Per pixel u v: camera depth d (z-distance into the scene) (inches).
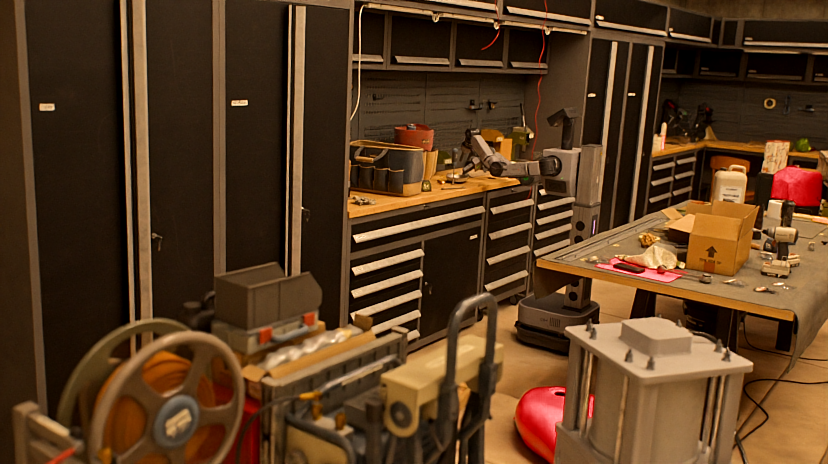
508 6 190.20
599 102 242.94
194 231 125.28
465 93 218.64
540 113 242.89
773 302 129.10
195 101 121.12
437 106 208.84
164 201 119.69
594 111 241.09
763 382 177.27
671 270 141.94
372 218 161.55
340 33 144.51
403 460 81.10
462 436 84.25
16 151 101.90
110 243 113.42
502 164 186.96
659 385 94.99
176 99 118.27
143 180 115.11
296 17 134.58
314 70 140.74
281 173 138.54
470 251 195.63
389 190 173.15
